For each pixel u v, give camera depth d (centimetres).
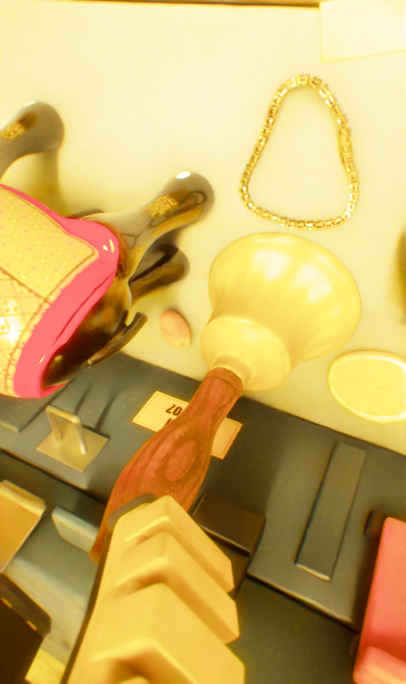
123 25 19.3
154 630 6.3
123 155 23.3
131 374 31.7
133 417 28.7
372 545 22.3
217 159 21.0
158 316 29.6
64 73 22.0
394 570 19.6
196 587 7.8
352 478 24.8
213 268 24.2
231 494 24.5
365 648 16.8
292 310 20.2
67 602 20.8
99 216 18.2
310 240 21.3
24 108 22.7
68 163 25.3
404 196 18.2
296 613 19.9
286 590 20.8
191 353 30.3
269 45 17.2
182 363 31.4
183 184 21.0
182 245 25.1
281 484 24.9
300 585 20.8
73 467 25.7
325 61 16.6
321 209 20.1
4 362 15.6
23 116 22.4
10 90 24.1
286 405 29.0
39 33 21.3
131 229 18.5
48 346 15.7
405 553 20.2
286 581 21.0
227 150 20.5
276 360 19.4
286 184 20.2
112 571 8.2
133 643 6.3
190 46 18.5
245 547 20.2
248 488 24.7
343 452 26.1
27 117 22.4
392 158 17.6
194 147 21.2
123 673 6.3
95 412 29.0
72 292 16.0
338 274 21.0
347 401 26.1
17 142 21.8
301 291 20.7
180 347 28.3
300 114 18.1
